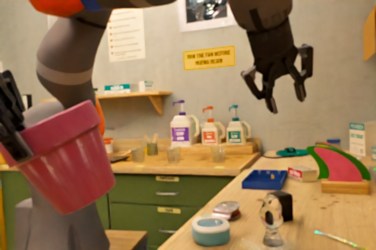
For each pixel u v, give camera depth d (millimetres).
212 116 2335
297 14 2091
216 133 2177
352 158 1167
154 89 2475
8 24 2918
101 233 1007
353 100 2018
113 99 2605
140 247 1095
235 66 2252
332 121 2068
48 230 924
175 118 2270
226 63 2267
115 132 2622
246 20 560
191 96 2378
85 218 963
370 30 1647
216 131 2177
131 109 2556
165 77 2437
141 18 2463
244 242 772
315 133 2108
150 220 1888
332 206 996
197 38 2329
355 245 713
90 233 965
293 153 1904
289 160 1809
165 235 1862
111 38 2564
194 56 2343
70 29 799
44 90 2835
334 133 2069
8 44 2935
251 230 843
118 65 2566
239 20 572
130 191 1919
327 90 2064
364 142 1805
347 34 2002
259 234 814
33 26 2823
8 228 2281
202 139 2215
